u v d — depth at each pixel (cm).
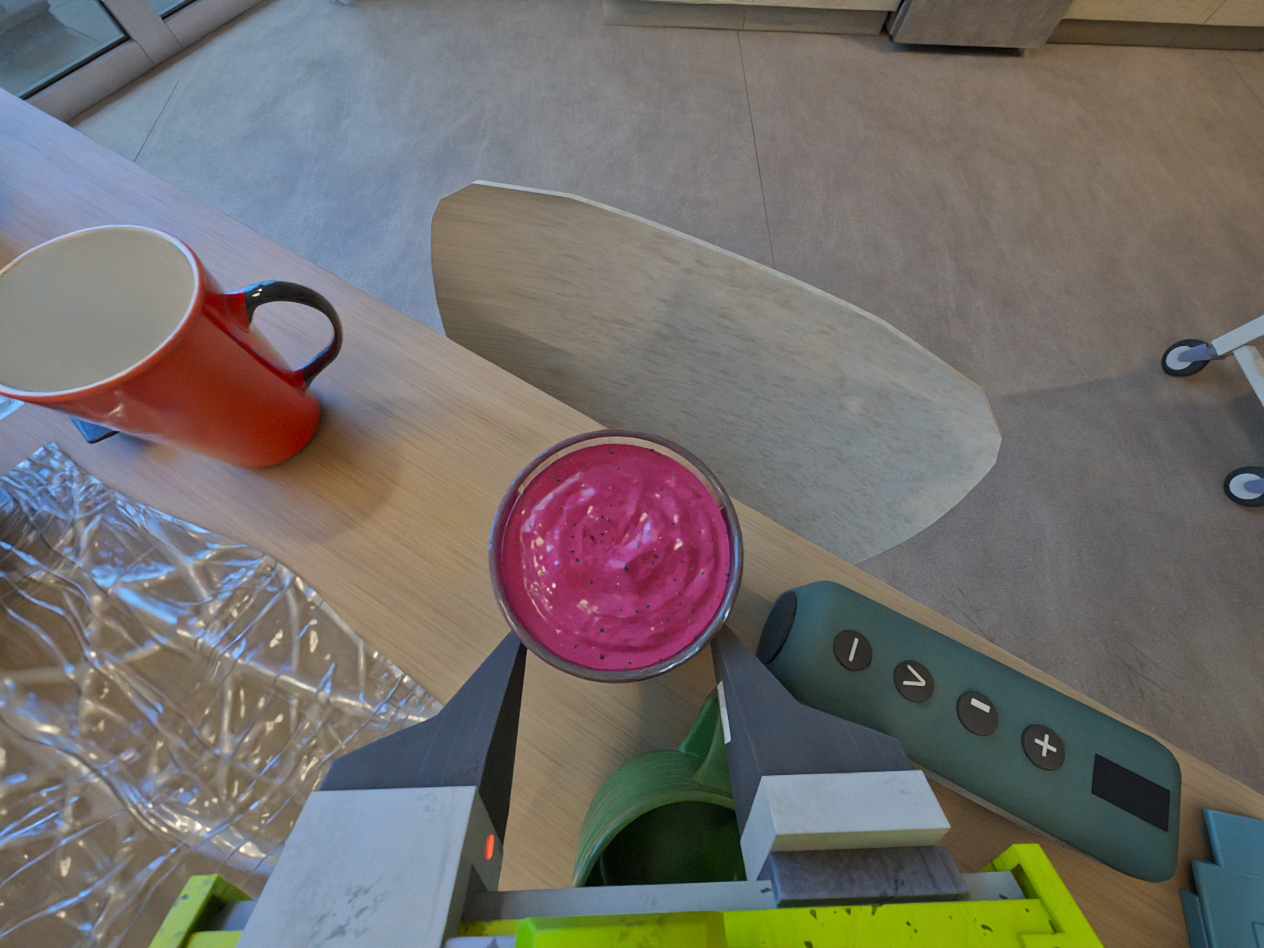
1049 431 119.4
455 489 29.1
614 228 31.3
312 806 10.0
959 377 27.2
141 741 23.7
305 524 28.0
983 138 161.0
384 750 11.3
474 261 36.6
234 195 139.3
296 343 32.6
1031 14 165.0
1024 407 121.8
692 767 19.9
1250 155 162.7
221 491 28.6
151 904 21.4
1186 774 24.8
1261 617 103.9
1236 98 174.6
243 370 22.9
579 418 31.3
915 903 9.8
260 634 25.7
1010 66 177.1
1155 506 112.8
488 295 39.0
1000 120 165.0
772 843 9.8
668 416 43.4
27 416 29.9
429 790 10.3
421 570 27.3
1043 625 101.6
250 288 21.9
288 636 25.7
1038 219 147.5
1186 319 134.6
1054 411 121.7
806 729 11.6
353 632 25.9
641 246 31.5
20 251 34.7
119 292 23.2
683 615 14.8
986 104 168.0
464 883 9.5
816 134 158.7
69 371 22.1
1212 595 105.3
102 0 143.6
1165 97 173.3
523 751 24.1
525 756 24.0
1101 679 98.0
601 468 16.6
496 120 155.7
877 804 10.0
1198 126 167.7
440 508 28.7
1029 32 169.9
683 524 15.9
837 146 156.9
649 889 10.0
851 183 150.5
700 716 22.1
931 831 9.7
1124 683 97.8
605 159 150.6
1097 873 23.1
